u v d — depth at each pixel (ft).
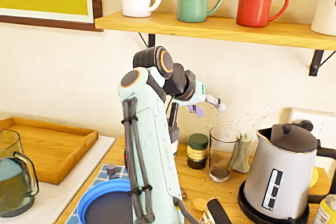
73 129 3.386
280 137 2.093
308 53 2.571
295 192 2.113
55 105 3.514
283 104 2.839
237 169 2.845
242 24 2.204
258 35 2.010
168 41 2.817
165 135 1.081
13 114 3.746
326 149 2.078
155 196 0.863
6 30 3.188
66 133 3.421
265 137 2.339
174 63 1.402
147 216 0.819
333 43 1.923
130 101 1.101
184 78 1.473
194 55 2.821
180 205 0.869
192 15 2.214
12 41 3.236
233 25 2.241
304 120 2.738
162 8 2.686
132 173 0.919
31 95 3.530
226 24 2.266
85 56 3.107
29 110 3.649
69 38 3.052
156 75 1.248
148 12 2.391
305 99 2.766
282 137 2.092
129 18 2.327
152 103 1.103
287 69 2.677
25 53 3.269
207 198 2.519
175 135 1.480
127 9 2.347
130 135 1.019
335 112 2.757
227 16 2.586
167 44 2.833
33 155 3.016
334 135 2.762
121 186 2.529
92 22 2.884
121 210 2.322
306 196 2.200
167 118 2.936
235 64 2.768
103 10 2.826
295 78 2.697
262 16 2.145
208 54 2.784
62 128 3.419
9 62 3.379
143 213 0.852
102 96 3.293
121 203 2.392
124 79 1.179
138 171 0.940
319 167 2.982
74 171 2.862
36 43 3.175
